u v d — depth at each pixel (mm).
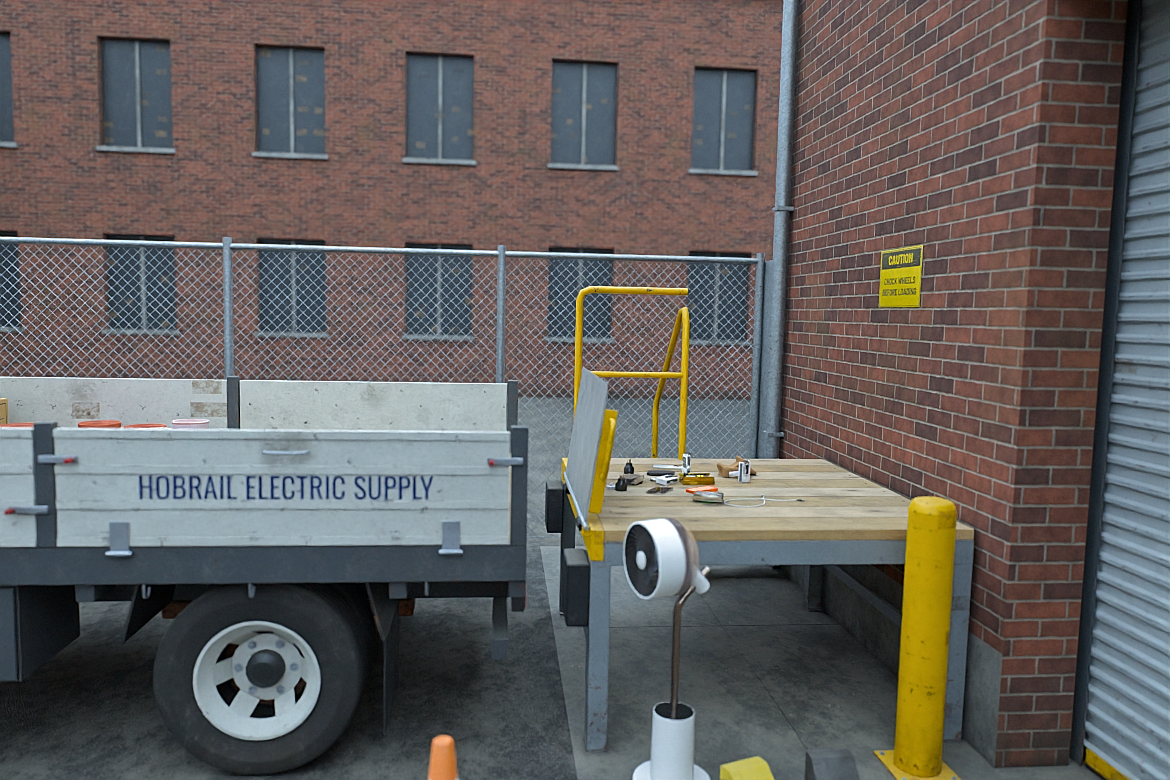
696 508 3591
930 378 3740
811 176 5221
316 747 3046
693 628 4591
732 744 3356
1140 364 3007
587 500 3292
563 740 3358
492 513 2944
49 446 2782
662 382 5399
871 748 3348
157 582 2860
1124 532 3082
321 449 2869
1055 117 3007
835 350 4809
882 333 4218
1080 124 3018
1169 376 2884
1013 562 3149
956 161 3548
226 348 5777
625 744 3337
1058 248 3053
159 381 4701
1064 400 3109
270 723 3062
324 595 3077
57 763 3110
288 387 4770
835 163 4845
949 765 3233
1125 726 3065
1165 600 2883
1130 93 3034
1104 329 3149
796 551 3275
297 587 3009
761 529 3260
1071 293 3073
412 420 4853
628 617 4736
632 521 3341
